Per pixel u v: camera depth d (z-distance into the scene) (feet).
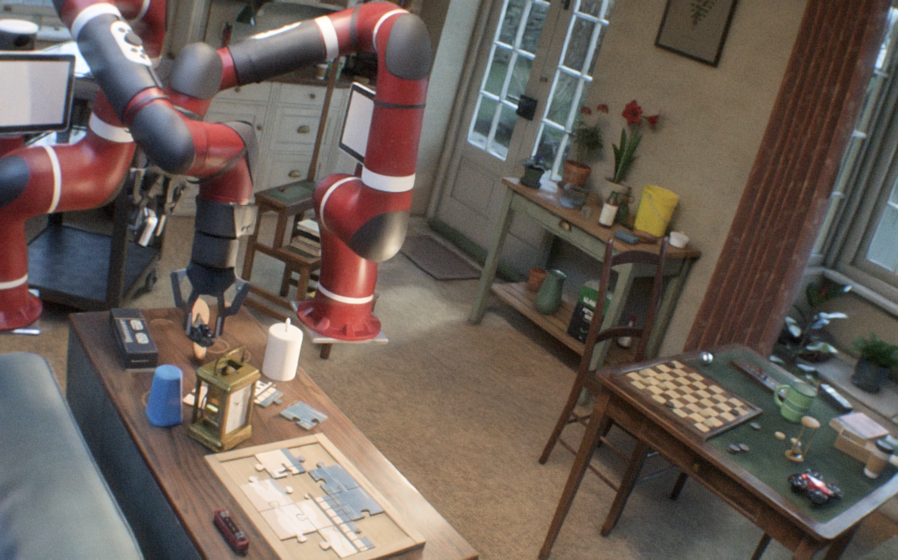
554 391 12.777
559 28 15.904
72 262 10.990
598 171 14.137
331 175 6.028
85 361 5.406
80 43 4.051
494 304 15.347
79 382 5.567
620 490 9.385
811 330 13.217
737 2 11.853
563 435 11.606
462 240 17.551
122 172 5.250
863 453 7.693
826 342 13.011
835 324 13.747
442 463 10.215
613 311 11.993
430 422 11.030
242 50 5.183
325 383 11.230
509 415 11.744
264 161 15.955
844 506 6.796
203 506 4.288
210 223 4.245
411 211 18.765
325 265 6.391
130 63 3.946
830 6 10.127
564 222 12.585
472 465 10.343
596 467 11.030
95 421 5.312
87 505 3.936
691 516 10.452
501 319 14.799
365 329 6.595
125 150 5.160
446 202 18.714
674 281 12.725
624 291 11.867
